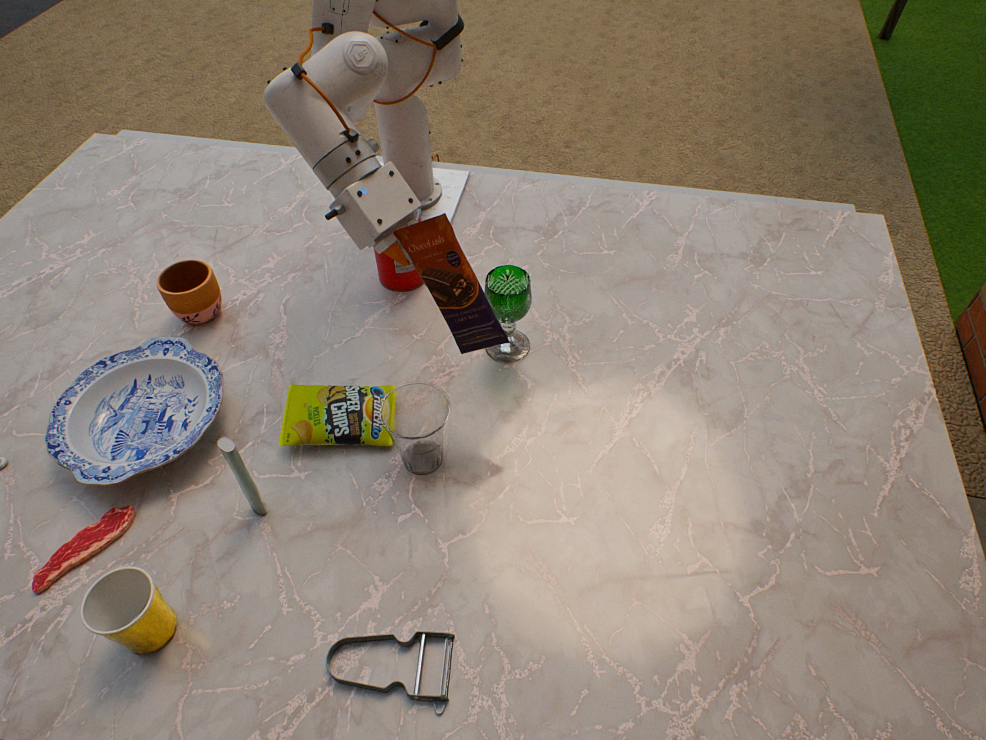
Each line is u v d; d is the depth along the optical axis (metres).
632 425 1.002
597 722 0.740
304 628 0.809
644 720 0.741
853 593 0.832
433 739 0.730
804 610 0.819
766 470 0.949
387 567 0.859
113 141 1.531
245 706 0.753
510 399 1.035
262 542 0.883
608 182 1.416
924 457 0.961
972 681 0.765
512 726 0.738
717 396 1.036
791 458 0.962
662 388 1.047
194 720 0.744
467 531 0.891
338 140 0.788
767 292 1.188
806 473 0.945
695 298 1.179
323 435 0.956
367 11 0.882
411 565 0.860
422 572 0.854
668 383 1.054
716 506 0.912
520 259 1.251
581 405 1.027
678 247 1.271
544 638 0.799
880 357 1.086
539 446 0.978
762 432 0.992
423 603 0.828
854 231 1.298
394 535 0.888
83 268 1.243
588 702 0.753
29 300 1.188
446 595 0.834
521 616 0.817
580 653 0.788
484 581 0.846
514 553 0.870
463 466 0.957
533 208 1.354
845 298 1.177
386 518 0.904
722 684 0.764
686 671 0.774
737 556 0.865
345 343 1.115
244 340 1.121
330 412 0.970
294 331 1.134
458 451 0.974
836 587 0.837
